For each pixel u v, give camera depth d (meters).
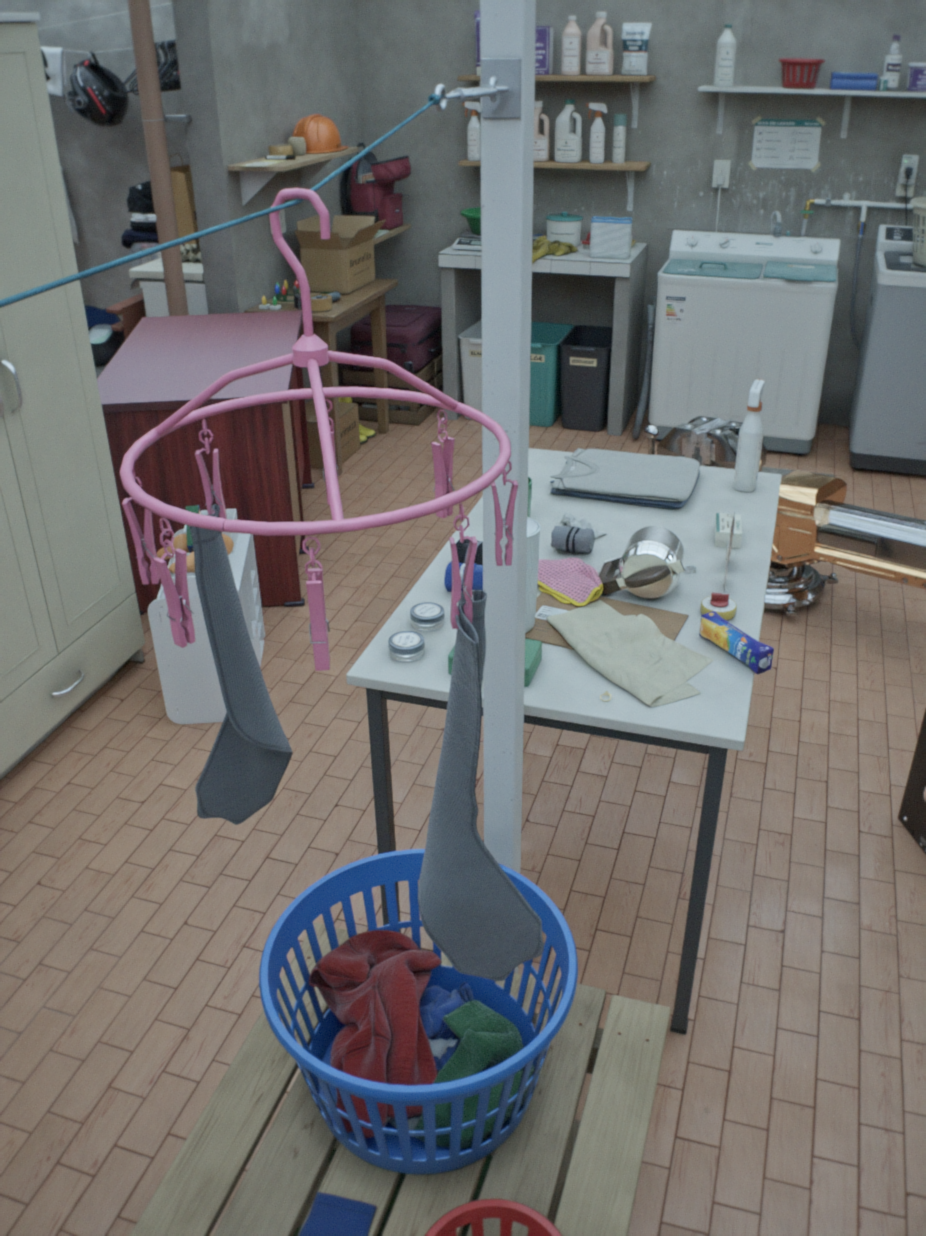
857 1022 2.105
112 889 2.463
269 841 2.609
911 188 4.617
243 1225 1.297
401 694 1.894
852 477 4.652
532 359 5.089
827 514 3.403
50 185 2.588
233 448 3.361
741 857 2.538
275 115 4.412
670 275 4.636
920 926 2.329
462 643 0.778
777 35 4.523
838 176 4.722
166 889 2.463
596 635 1.964
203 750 2.942
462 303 5.176
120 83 5.352
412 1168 1.340
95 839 2.617
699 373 4.807
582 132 4.968
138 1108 1.952
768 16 4.498
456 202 5.311
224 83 4.000
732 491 2.582
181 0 3.816
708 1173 1.827
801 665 3.294
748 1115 1.926
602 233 4.728
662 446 3.714
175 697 3.001
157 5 4.857
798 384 4.694
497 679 1.498
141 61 3.863
